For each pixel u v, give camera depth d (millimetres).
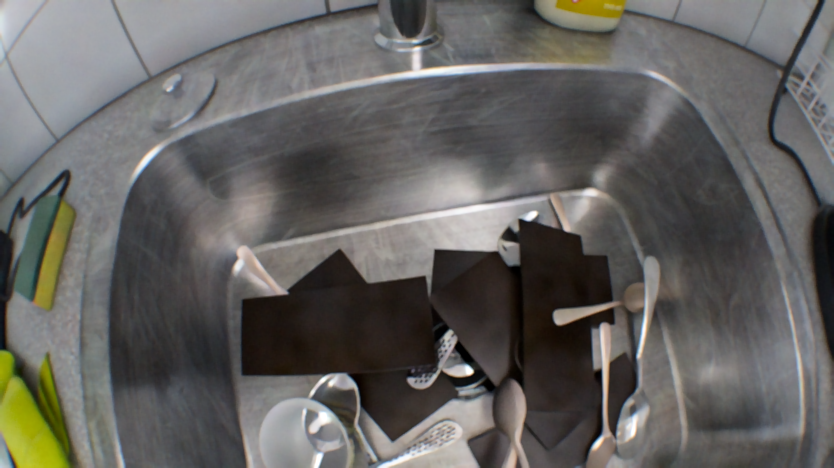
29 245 147
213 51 266
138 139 219
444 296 305
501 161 330
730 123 226
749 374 199
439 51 241
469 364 317
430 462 283
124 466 122
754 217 195
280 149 262
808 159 229
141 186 215
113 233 183
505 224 377
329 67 236
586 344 298
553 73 245
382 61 237
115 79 234
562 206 380
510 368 291
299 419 283
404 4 203
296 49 249
